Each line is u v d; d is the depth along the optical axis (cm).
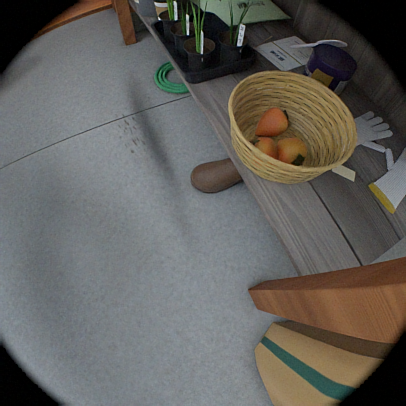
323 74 51.1
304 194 45.2
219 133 50.9
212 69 53.2
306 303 27.7
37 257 60.4
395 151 50.6
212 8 67.3
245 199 68.4
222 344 53.2
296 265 39.8
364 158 49.2
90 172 71.4
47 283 57.7
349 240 41.5
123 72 90.8
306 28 73.1
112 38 102.3
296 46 62.1
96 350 51.8
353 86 59.6
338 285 21.0
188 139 76.8
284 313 37.3
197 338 53.7
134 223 64.9
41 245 61.8
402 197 44.3
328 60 49.3
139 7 69.9
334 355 27.0
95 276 59.0
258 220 65.8
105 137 76.9
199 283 58.8
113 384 48.8
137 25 100.4
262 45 65.0
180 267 60.3
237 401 47.9
